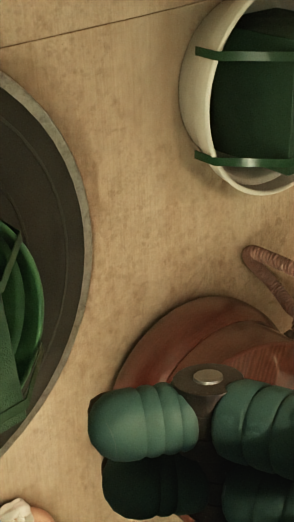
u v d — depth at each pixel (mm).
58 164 572
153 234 703
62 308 610
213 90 681
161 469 156
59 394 692
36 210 572
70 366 691
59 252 594
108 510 770
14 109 539
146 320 728
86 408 716
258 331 709
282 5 704
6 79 531
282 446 140
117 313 705
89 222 604
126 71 637
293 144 639
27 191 563
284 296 779
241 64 652
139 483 155
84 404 713
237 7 628
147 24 636
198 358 687
